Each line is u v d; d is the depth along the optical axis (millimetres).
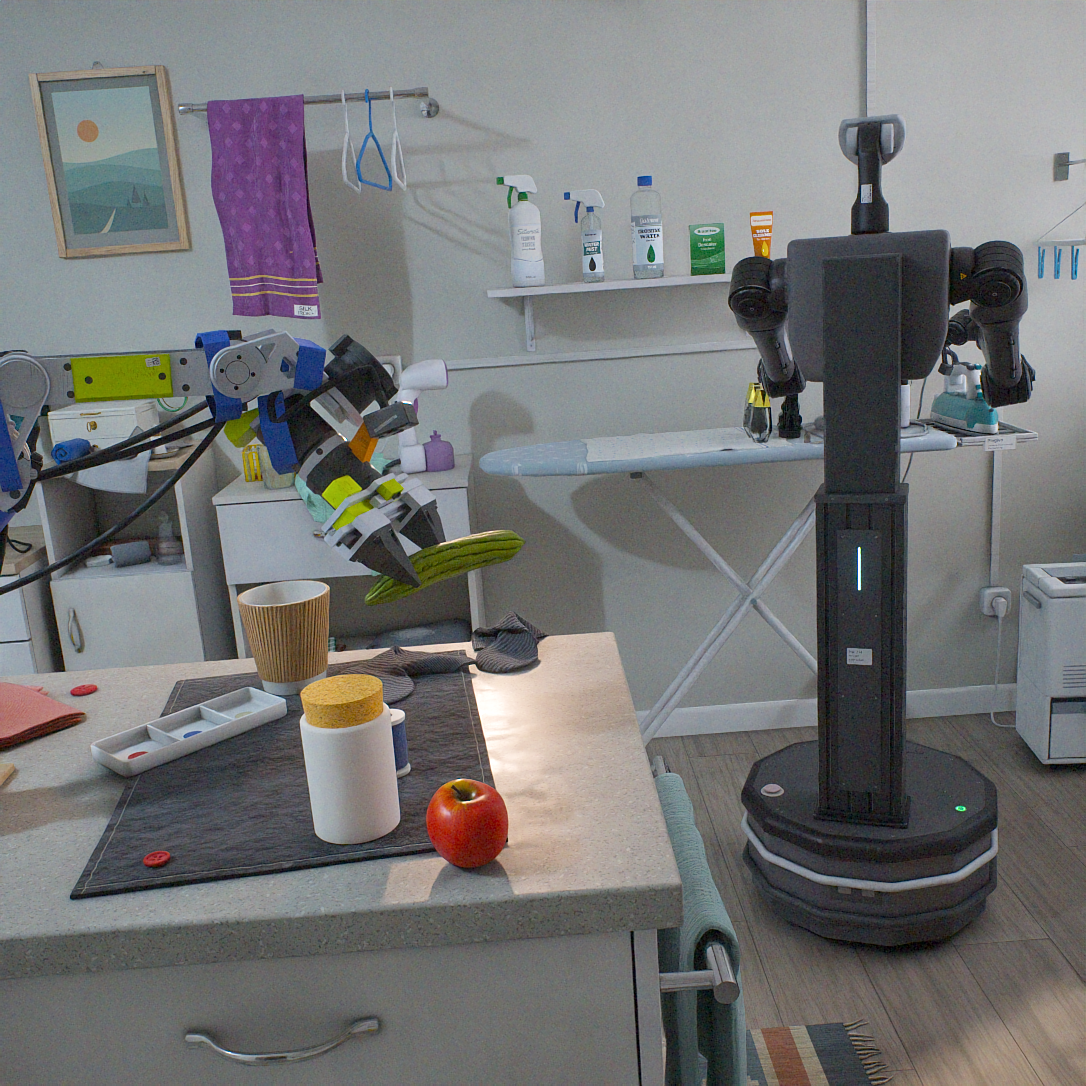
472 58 2894
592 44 2895
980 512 3222
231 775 1098
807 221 3016
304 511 2772
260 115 2635
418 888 885
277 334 1066
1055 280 3073
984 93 2953
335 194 2963
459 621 3133
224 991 895
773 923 2392
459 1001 904
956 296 2142
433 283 3025
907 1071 1944
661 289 3047
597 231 2805
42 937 860
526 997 905
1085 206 3029
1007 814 2769
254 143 2655
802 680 3328
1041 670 2921
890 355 2036
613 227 3005
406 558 1082
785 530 3217
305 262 2716
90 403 3073
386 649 1444
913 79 2939
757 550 3229
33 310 3010
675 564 3231
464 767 1082
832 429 2103
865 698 2192
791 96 2940
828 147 2973
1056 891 2437
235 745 1168
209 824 1004
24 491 1013
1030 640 2996
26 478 1012
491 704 1242
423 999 903
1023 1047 1982
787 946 2311
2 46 2854
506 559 1173
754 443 2736
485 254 3011
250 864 931
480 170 2960
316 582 1339
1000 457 3173
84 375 1009
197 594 2866
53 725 1249
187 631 2866
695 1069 1080
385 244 2997
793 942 2323
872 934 2238
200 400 3080
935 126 2968
